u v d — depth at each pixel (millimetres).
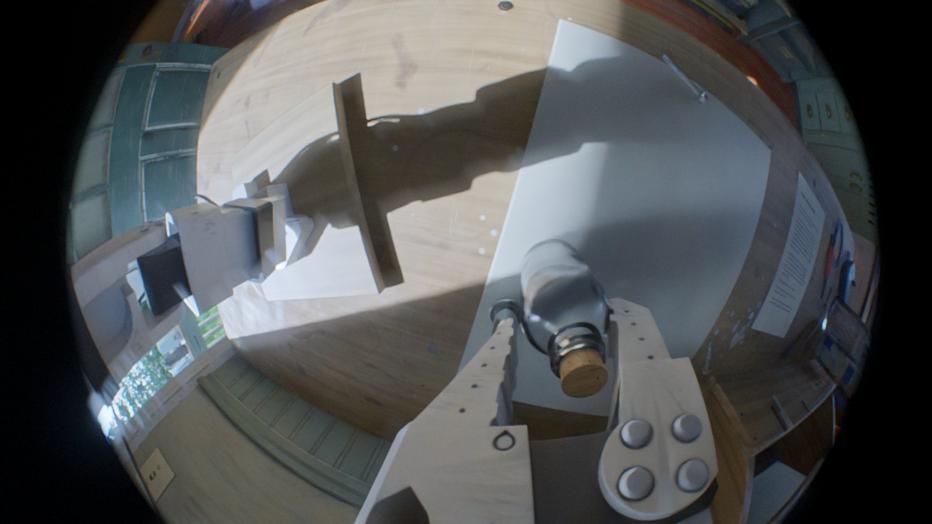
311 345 237
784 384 107
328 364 241
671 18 514
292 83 145
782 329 127
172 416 131
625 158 128
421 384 220
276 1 694
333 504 179
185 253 63
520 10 107
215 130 172
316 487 193
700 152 112
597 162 132
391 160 156
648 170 127
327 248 174
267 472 176
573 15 102
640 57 101
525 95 129
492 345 87
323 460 237
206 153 186
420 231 169
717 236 127
